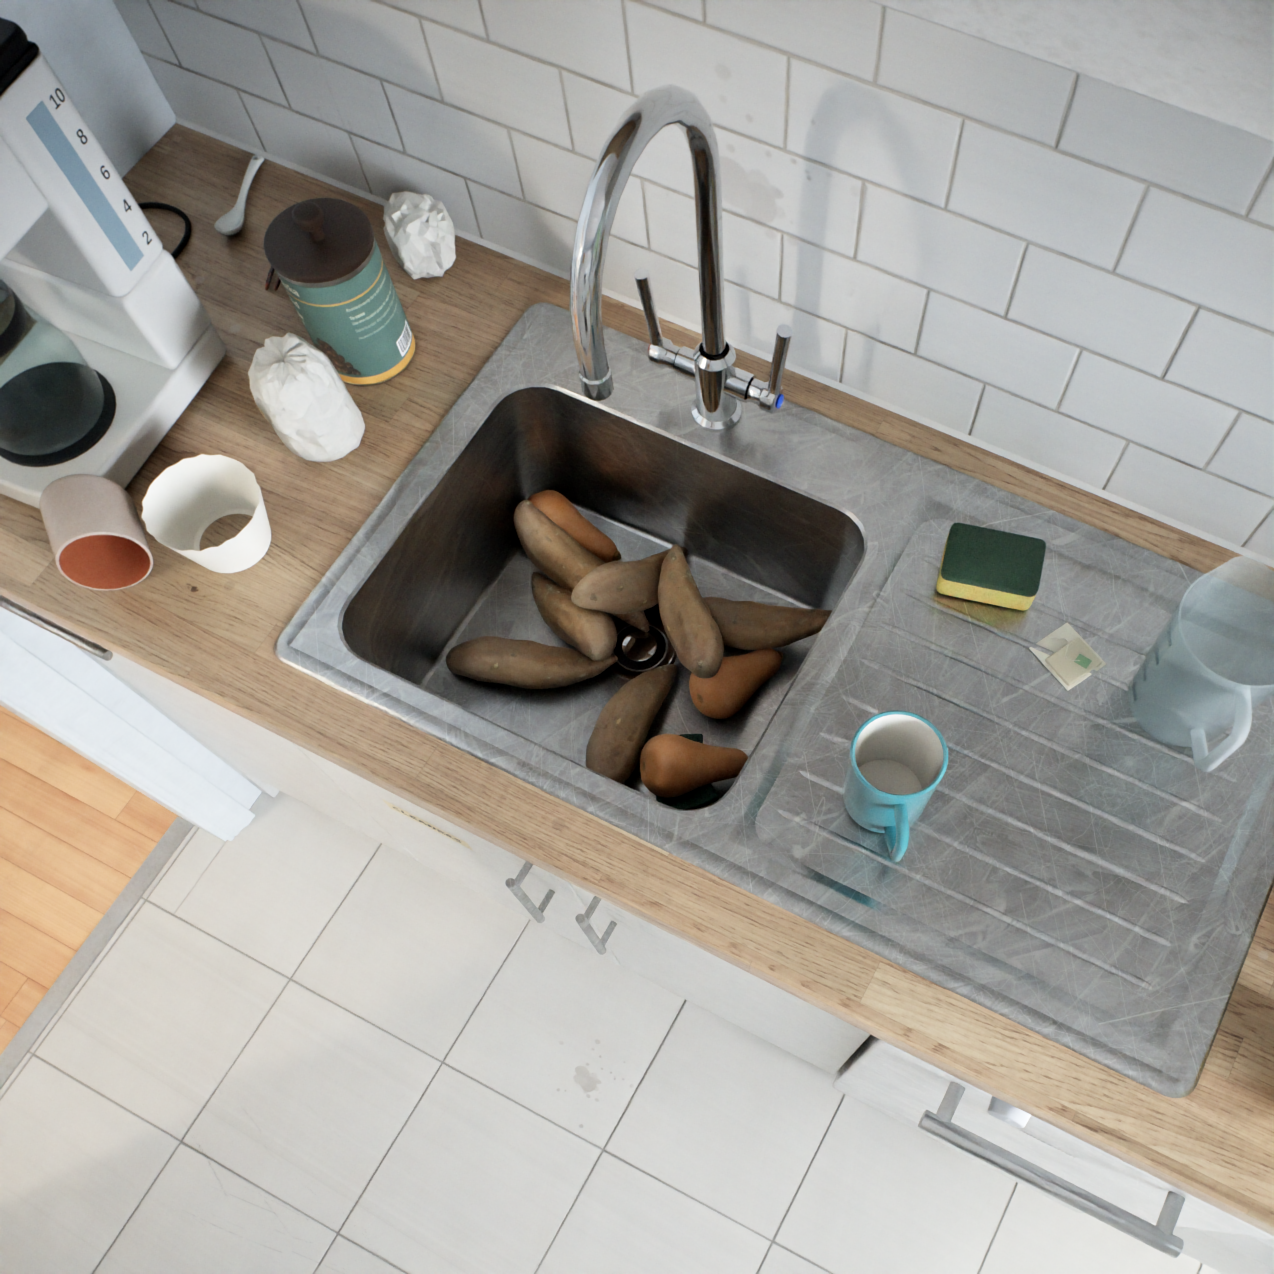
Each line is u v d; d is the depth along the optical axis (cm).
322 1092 170.1
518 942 178.0
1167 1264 161.4
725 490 103.5
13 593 95.2
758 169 84.6
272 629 93.9
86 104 104.8
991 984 83.2
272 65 100.0
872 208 82.7
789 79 76.4
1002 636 93.9
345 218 91.7
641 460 105.8
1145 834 87.7
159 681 126.2
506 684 111.0
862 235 85.5
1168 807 88.7
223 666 92.7
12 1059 171.5
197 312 97.4
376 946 177.8
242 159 112.3
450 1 84.1
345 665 92.4
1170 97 37.8
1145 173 70.2
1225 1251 126.3
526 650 106.4
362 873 182.0
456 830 118.8
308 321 95.4
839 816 88.5
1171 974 84.1
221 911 179.8
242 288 106.5
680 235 94.8
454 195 104.2
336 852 183.2
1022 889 86.4
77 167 81.0
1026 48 38.7
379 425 101.0
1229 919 84.9
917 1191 165.0
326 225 91.4
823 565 106.6
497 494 108.8
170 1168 166.2
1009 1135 116.3
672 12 76.0
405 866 182.4
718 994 136.6
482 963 176.8
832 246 87.9
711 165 75.0
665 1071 171.0
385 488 98.7
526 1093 169.9
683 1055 171.8
